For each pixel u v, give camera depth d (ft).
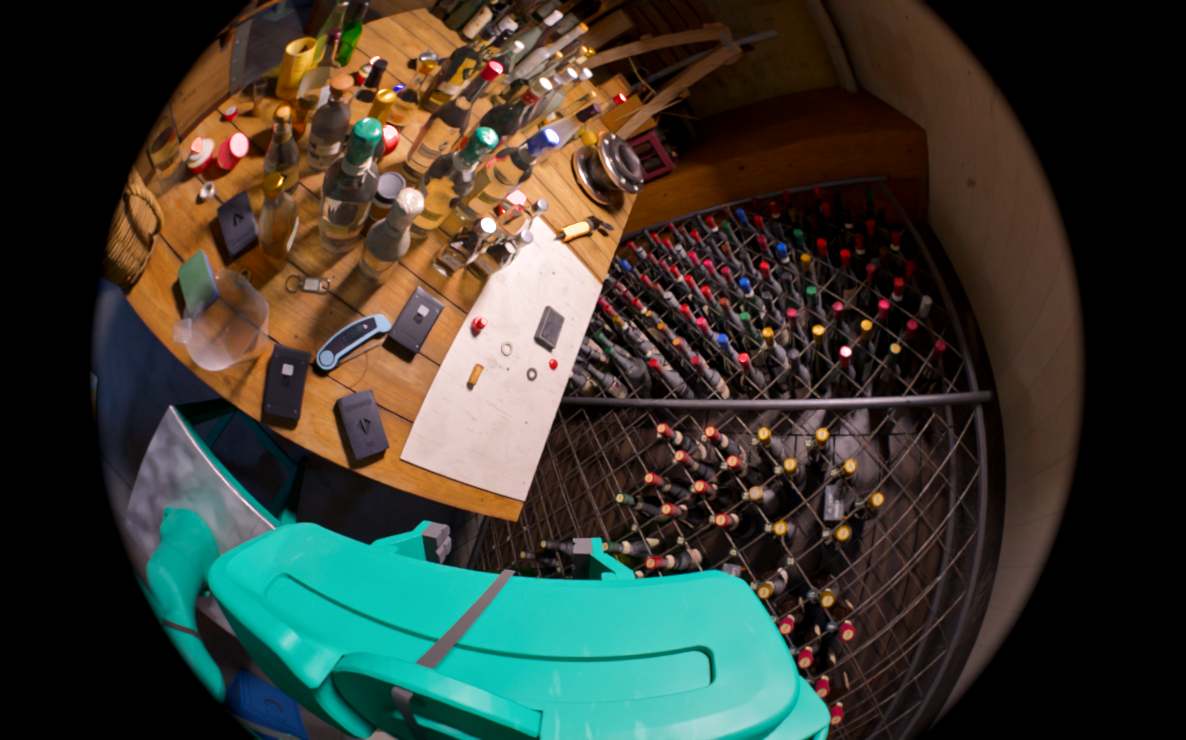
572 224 2.785
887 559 1.343
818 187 2.631
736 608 0.225
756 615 0.206
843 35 1.366
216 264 0.651
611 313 4.015
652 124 3.266
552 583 0.288
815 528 2.001
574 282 2.834
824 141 2.328
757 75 3.319
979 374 1.260
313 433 1.174
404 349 1.647
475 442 1.982
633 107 3.097
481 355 2.059
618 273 5.426
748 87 3.656
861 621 1.174
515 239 1.665
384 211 1.337
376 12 1.404
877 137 1.778
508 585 0.273
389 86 1.283
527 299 2.395
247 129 0.529
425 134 1.222
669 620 0.223
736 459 2.036
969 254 1.283
